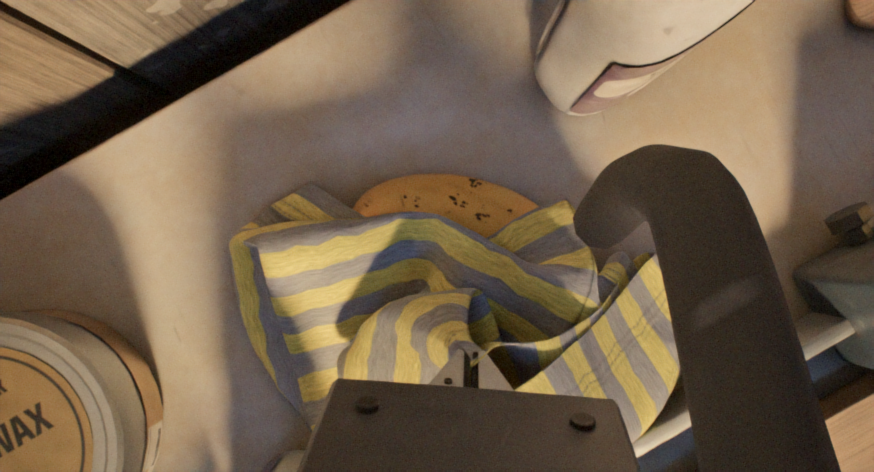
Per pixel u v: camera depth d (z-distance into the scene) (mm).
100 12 334
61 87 380
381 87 371
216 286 371
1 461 319
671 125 371
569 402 191
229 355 370
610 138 371
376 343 324
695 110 371
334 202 353
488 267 316
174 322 370
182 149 371
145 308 371
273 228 332
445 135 371
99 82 397
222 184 371
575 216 58
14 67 339
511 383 315
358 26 372
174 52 412
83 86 392
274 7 427
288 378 358
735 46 371
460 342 266
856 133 370
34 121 400
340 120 371
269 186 371
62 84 378
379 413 181
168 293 371
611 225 51
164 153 371
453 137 371
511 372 306
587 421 180
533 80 371
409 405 185
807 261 370
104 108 432
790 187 370
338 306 346
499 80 371
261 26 442
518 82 371
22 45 325
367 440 170
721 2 229
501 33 371
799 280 359
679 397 353
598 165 371
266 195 371
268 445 370
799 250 370
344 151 371
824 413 353
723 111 371
